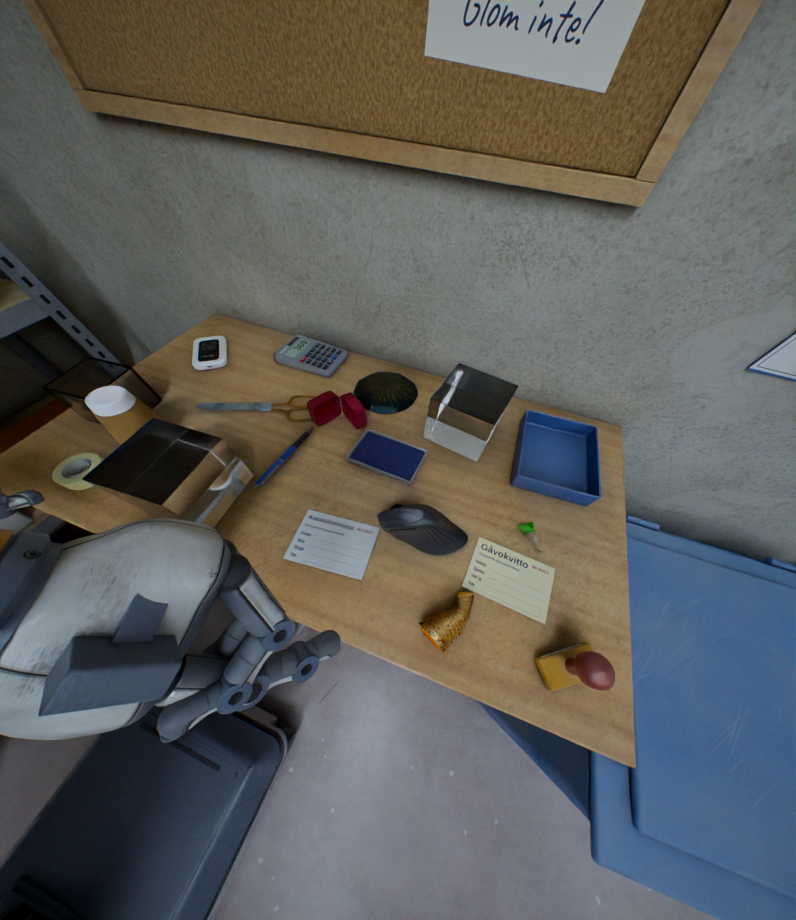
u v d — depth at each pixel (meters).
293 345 0.595
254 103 0.348
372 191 0.388
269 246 0.501
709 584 0.510
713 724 0.402
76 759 0.897
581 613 0.361
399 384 0.549
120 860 0.642
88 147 0.470
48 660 0.097
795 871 0.332
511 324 0.467
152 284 0.675
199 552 0.131
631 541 0.546
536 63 0.260
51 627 0.097
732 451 0.515
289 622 0.166
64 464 0.413
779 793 0.367
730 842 0.342
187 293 0.660
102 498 0.407
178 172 0.453
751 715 0.410
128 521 0.391
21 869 0.628
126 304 0.770
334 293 0.531
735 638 0.464
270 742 0.799
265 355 0.600
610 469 0.488
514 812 0.889
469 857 0.835
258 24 0.297
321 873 0.804
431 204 0.378
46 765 0.886
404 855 0.830
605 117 0.271
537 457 0.488
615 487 0.469
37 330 0.960
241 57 0.320
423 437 0.503
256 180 0.425
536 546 0.405
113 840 0.656
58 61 0.376
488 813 0.885
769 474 0.527
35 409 0.991
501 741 0.978
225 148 0.406
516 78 0.270
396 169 0.361
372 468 0.449
